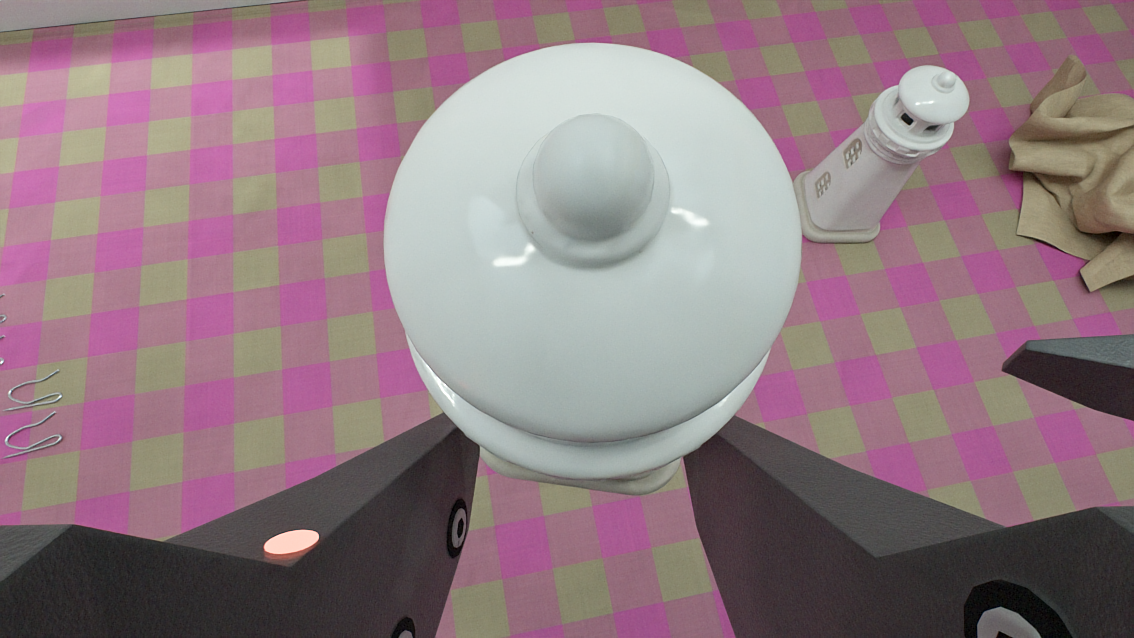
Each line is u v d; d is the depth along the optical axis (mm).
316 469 385
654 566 374
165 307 418
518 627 359
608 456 72
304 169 461
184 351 408
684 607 367
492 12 523
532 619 361
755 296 52
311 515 61
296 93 485
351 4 519
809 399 415
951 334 437
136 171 454
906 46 530
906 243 461
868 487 64
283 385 403
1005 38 538
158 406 394
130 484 377
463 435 94
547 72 56
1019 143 467
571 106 53
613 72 55
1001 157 493
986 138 499
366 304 425
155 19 504
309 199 452
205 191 451
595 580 370
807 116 499
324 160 464
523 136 52
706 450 89
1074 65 464
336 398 401
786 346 428
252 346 411
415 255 54
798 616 64
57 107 470
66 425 388
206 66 490
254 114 476
